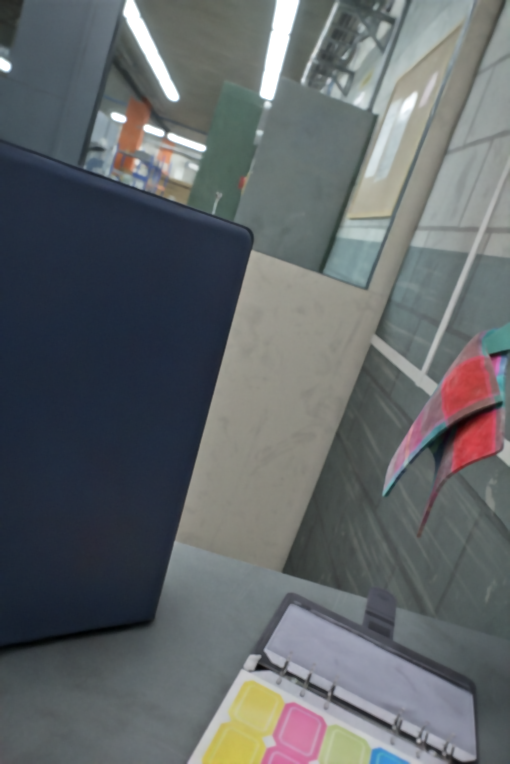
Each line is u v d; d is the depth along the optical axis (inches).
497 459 36.72
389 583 45.87
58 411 15.95
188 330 17.80
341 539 59.71
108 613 18.80
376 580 48.38
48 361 15.42
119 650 18.61
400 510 48.20
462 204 56.76
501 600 31.94
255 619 22.40
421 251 64.30
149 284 16.60
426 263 61.44
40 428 15.77
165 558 19.64
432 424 19.23
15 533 16.13
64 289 15.17
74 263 15.16
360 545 54.22
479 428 18.04
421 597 40.38
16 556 16.33
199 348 18.22
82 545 17.53
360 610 25.43
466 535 37.38
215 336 18.48
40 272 14.70
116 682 17.38
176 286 17.15
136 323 16.68
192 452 19.15
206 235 17.32
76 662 17.58
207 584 23.49
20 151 13.79
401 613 26.32
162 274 16.77
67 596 17.69
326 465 73.73
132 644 19.04
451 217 58.57
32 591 16.92
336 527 62.41
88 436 16.70
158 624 20.34
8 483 15.63
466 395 18.49
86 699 16.47
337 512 63.68
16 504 15.92
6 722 15.01
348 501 61.34
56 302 15.14
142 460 18.03
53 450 16.16
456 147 64.04
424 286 59.79
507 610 31.19
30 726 15.13
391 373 61.08
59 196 14.50
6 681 16.15
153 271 16.57
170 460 18.68
